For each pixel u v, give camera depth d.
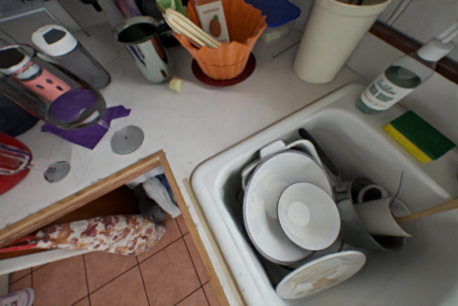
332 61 0.343
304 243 0.299
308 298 0.356
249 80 0.420
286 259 0.294
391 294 0.269
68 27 0.529
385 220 0.313
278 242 0.317
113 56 0.481
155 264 1.015
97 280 0.990
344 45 0.310
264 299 0.226
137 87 0.423
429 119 0.338
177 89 0.396
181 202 0.294
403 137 0.305
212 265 0.252
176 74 0.439
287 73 0.426
